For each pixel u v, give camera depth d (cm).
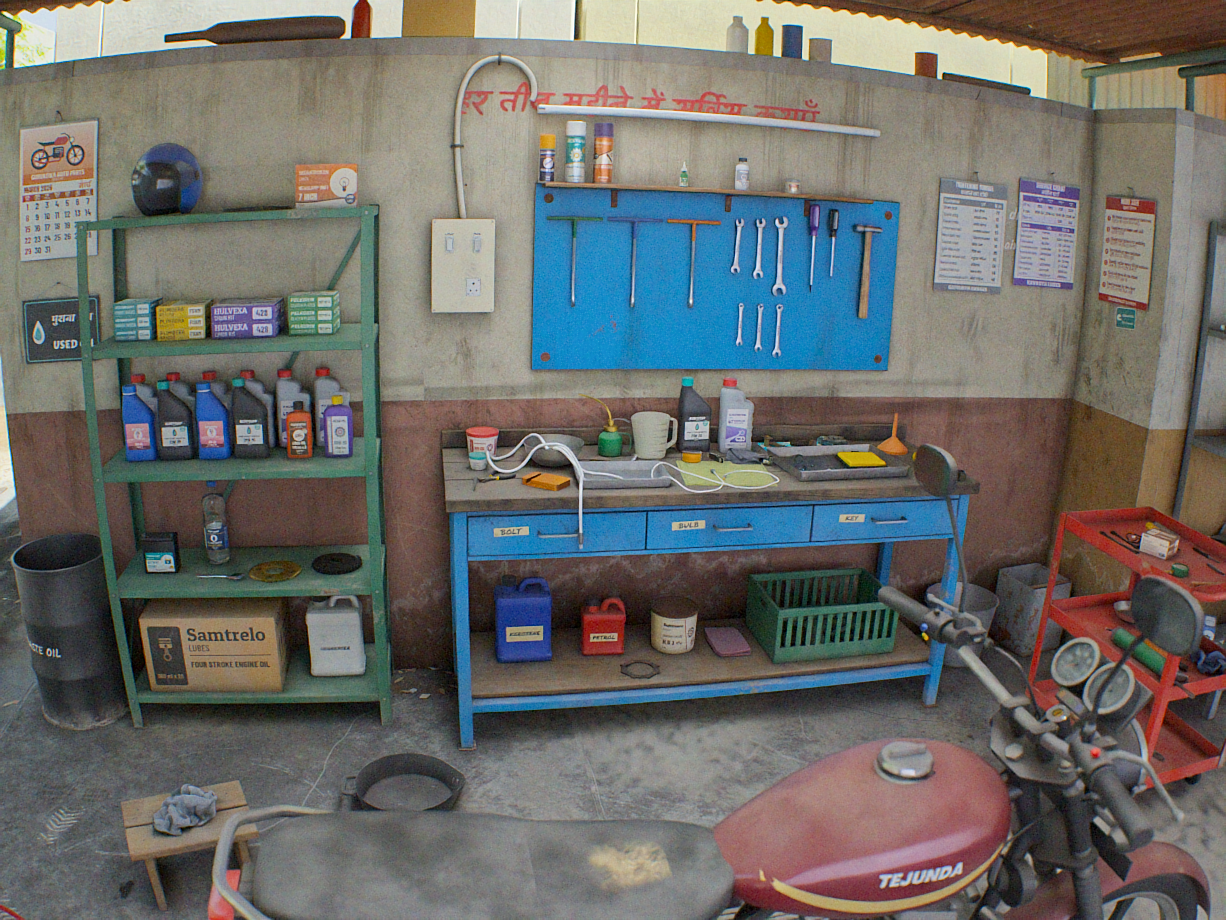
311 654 304.0
